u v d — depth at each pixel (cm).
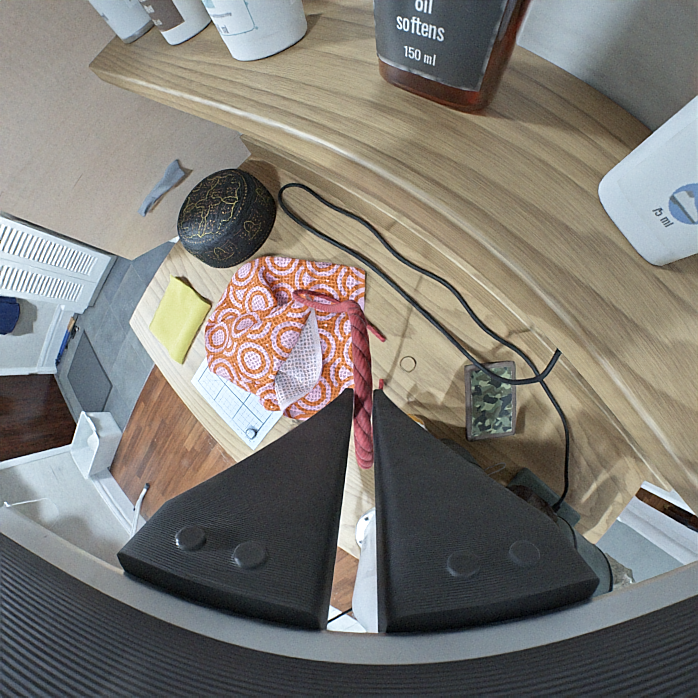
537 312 7.8
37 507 88.4
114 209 32.3
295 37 8.3
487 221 7.1
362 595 21.6
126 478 148.8
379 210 36.6
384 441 6.3
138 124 25.7
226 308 43.0
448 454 5.5
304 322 38.8
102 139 22.9
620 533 84.8
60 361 168.7
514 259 6.9
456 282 40.0
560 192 6.7
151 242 44.7
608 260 6.4
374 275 41.9
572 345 7.3
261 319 40.8
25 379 135.0
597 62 5.8
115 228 34.9
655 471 26.9
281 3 6.4
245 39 7.5
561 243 6.7
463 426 38.8
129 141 26.5
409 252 41.3
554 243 6.7
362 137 7.8
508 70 7.1
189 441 140.7
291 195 44.7
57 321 154.4
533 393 37.4
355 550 39.6
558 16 5.3
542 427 36.8
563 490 35.1
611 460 33.8
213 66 9.4
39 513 87.1
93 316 161.4
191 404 45.2
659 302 5.9
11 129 13.6
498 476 37.3
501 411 36.3
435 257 37.7
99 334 158.7
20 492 85.5
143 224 40.0
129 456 148.6
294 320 37.7
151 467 144.9
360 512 40.0
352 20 8.4
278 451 5.5
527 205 6.9
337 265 41.3
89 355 159.4
